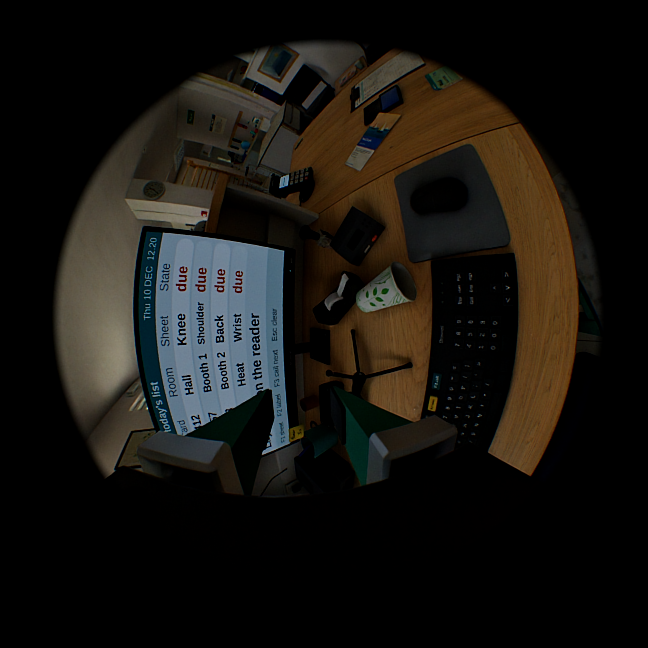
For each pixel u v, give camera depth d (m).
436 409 0.237
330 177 0.474
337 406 0.077
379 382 0.358
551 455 0.120
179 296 0.223
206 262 0.252
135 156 0.793
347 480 0.377
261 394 0.082
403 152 0.269
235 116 1.604
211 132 1.784
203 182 2.910
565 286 0.098
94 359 0.731
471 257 0.198
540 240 0.119
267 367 0.341
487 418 0.168
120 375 1.167
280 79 0.750
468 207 0.196
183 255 0.222
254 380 0.320
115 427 0.655
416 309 0.293
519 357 0.153
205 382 0.252
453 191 0.187
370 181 0.352
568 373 0.090
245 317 0.308
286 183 0.515
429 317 0.273
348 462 0.429
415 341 0.295
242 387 0.302
